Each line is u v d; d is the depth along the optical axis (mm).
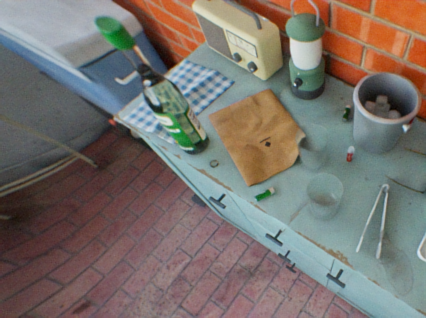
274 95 758
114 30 415
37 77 1446
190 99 732
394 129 592
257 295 1360
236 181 653
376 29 614
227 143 691
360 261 581
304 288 1376
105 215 1515
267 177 655
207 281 1382
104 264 1407
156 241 1461
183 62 811
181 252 1439
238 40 694
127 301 1336
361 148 695
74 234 1470
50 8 1004
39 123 1517
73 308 1325
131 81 1128
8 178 1561
